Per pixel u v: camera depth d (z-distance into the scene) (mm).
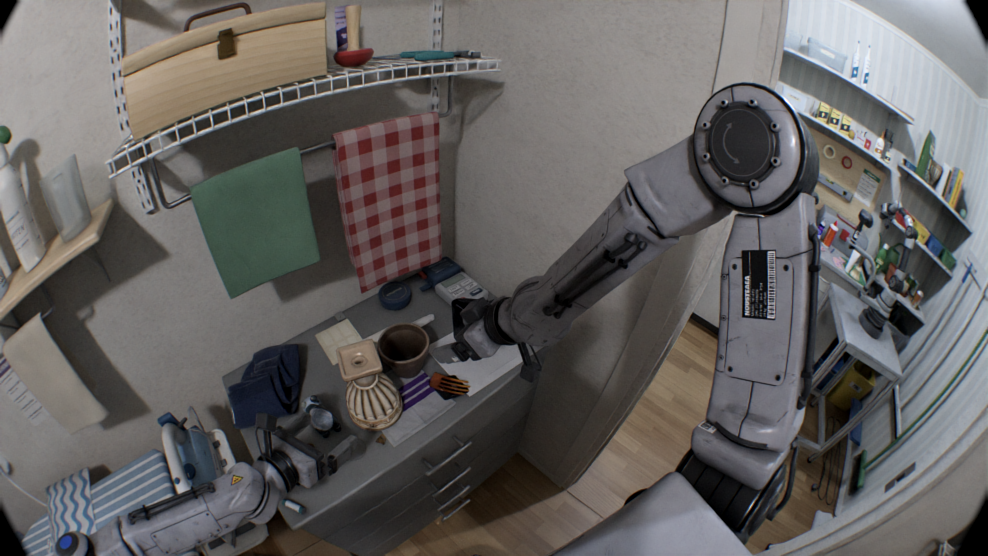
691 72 453
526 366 525
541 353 880
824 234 1472
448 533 1161
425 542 1118
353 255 701
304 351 820
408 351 825
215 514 273
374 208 680
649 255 308
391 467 618
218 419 745
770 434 178
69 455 305
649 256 309
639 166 280
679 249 602
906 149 901
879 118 1004
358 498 626
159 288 512
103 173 327
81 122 244
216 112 322
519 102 740
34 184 185
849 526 392
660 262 657
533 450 1385
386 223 720
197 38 252
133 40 260
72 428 273
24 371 162
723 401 220
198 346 636
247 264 522
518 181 848
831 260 1306
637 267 325
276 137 595
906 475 276
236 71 320
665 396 1731
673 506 167
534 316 434
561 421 1140
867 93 923
